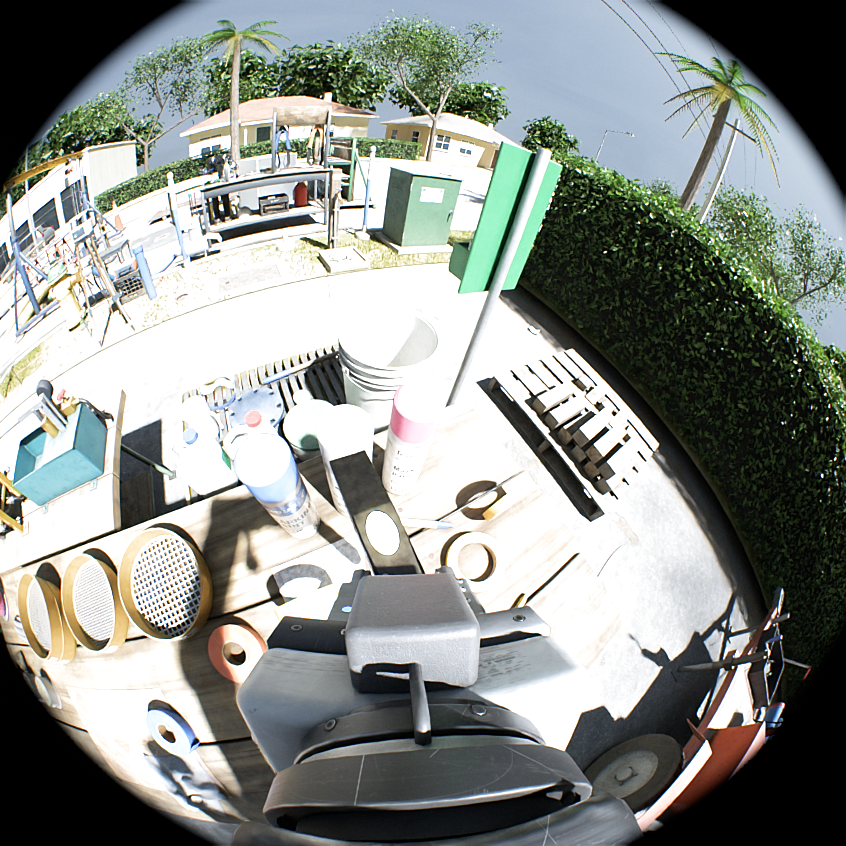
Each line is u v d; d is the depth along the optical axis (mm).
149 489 917
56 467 373
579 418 1612
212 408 956
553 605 441
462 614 59
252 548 419
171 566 351
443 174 2367
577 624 418
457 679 50
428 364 817
